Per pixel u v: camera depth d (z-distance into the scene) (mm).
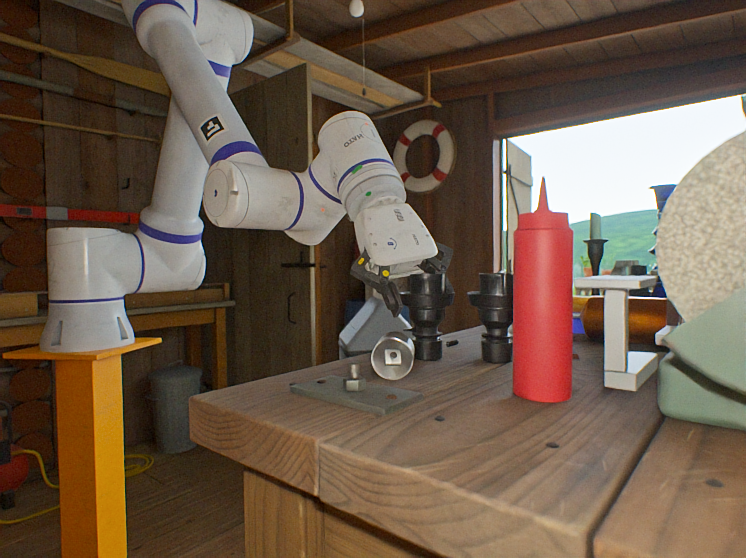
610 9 2354
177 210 1187
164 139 1139
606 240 1146
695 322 281
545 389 420
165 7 891
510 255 3695
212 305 2591
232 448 411
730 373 271
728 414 343
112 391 1170
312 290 2358
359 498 312
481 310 590
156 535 1788
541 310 419
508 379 506
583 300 955
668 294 301
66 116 2413
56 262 1079
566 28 2582
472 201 3708
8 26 2225
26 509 1993
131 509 1982
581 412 393
